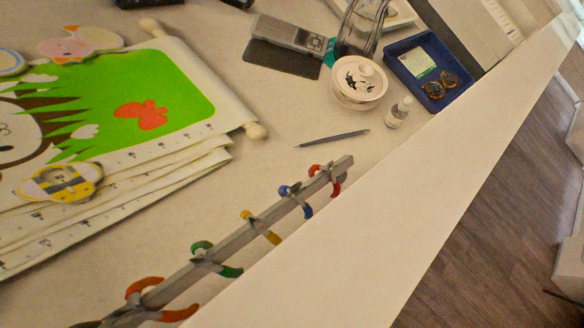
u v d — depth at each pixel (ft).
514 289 5.316
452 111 1.219
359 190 0.806
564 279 5.760
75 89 0.923
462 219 5.174
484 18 2.077
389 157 0.916
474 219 5.368
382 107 1.756
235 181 1.125
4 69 0.837
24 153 0.810
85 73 0.951
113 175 0.895
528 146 7.769
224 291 0.548
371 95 1.496
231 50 1.313
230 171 1.127
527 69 1.923
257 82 1.331
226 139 1.121
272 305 0.584
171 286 0.691
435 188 0.988
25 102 0.845
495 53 2.224
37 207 0.783
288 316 0.594
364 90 1.452
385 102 1.788
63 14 0.996
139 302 0.637
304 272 0.643
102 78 0.977
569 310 6.112
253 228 0.817
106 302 0.815
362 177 0.829
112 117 0.952
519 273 5.572
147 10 1.162
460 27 2.240
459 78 2.398
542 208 7.004
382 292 0.735
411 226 0.868
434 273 4.368
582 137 8.744
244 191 1.131
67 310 0.769
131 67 1.029
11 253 0.734
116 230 0.880
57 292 0.771
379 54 1.922
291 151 1.306
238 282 0.565
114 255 0.858
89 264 0.822
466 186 1.092
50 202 0.802
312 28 1.653
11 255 0.732
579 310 6.329
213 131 1.100
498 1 2.696
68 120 0.883
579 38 10.054
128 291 0.680
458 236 4.958
